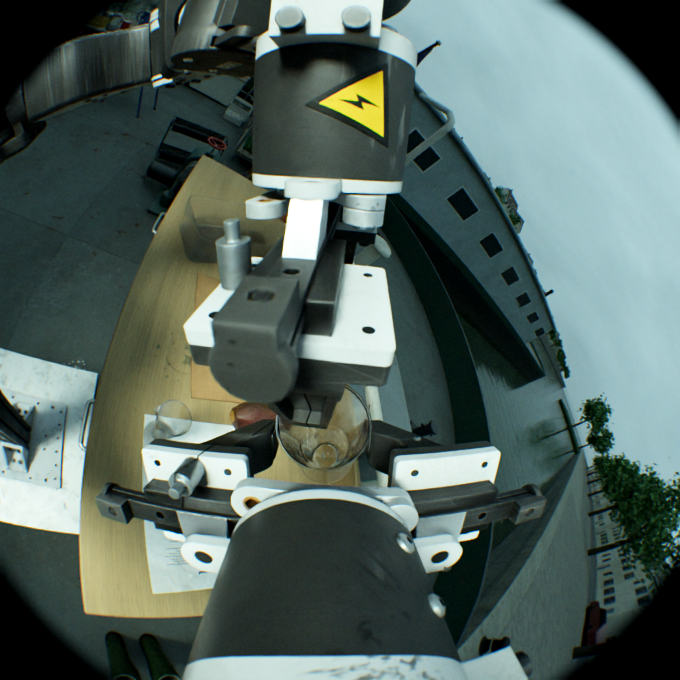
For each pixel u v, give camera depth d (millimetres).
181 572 319
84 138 1254
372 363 59
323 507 62
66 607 431
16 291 772
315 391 66
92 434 329
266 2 67
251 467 99
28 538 476
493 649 1562
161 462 90
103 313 1105
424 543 71
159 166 1484
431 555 70
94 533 261
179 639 650
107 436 347
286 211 91
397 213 4341
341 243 83
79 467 502
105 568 243
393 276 3888
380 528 58
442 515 87
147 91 1948
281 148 72
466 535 100
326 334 59
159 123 1903
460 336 3652
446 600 1523
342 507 62
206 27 69
